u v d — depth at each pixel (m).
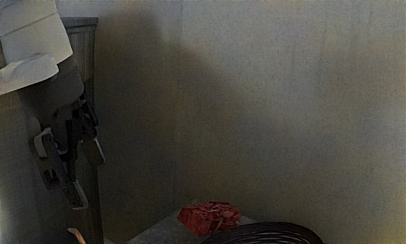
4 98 0.451
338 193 0.745
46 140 0.315
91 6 1.042
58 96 0.335
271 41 0.755
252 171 0.858
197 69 0.878
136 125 1.040
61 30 0.331
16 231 0.504
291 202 0.817
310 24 0.697
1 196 0.470
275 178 0.827
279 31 0.739
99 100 1.110
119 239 1.232
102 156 0.455
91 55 0.723
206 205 0.665
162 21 0.903
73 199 0.363
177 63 0.907
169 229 0.662
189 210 0.646
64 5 1.120
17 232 0.506
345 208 0.743
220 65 0.840
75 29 0.588
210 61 0.852
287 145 0.791
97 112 1.129
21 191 0.507
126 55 1.001
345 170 0.726
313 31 0.697
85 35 0.653
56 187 0.333
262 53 0.774
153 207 1.083
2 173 0.467
